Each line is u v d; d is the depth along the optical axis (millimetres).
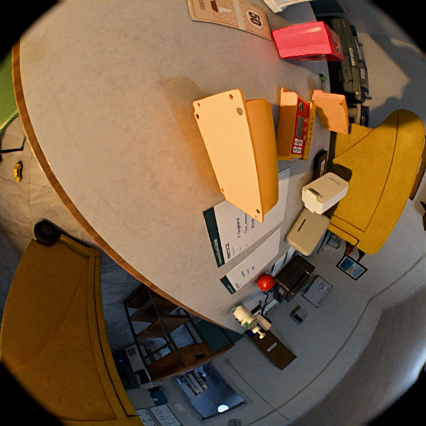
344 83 639
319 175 368
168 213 174
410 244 784
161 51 80
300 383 1065
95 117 84
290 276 604
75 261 689
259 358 1693
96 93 73
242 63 125
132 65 76
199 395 2917
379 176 352
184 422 698
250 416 754
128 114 101
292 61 154
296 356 1461
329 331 1620
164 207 167
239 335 2120
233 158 132
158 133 125
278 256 498
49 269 451
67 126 71
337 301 1977
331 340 1470
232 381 1425
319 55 98
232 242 276
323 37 64
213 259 270
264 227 323
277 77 159
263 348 1747
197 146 155
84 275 665
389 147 267
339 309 1841
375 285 1482
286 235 443
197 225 209
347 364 930
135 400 994
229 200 200
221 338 2138
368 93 661
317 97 213
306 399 739
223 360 1793
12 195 344
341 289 2113
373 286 1528
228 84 134
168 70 96
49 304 314
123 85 83
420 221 602
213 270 288
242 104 81
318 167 340
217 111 105
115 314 1346
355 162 434
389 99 477
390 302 1115
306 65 172
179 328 2487
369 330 1177
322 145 340
